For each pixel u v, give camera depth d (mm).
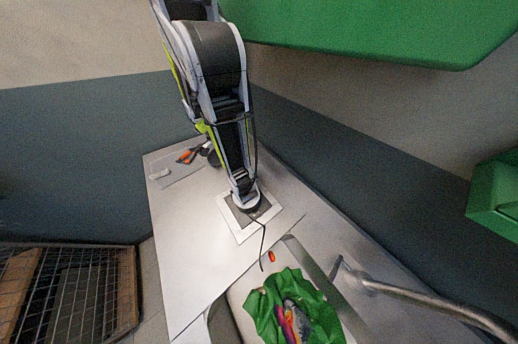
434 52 55
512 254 135
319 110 236
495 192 88
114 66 386
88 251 805
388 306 282
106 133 478
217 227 389
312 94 232
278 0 95
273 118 362
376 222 251
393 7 57
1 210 447
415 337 254
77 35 320
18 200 456
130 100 457
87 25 319
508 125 106
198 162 572
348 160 237
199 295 291
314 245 360
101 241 814
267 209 403
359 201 260
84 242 742
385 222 235
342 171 259
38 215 521
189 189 479
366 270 319
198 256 340
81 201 584
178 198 453
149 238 1114
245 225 370
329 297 380
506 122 106
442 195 157
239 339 355
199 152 450
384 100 159
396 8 57
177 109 568
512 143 108
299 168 374
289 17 94
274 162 449
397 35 60
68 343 570
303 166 354
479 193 95
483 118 113
